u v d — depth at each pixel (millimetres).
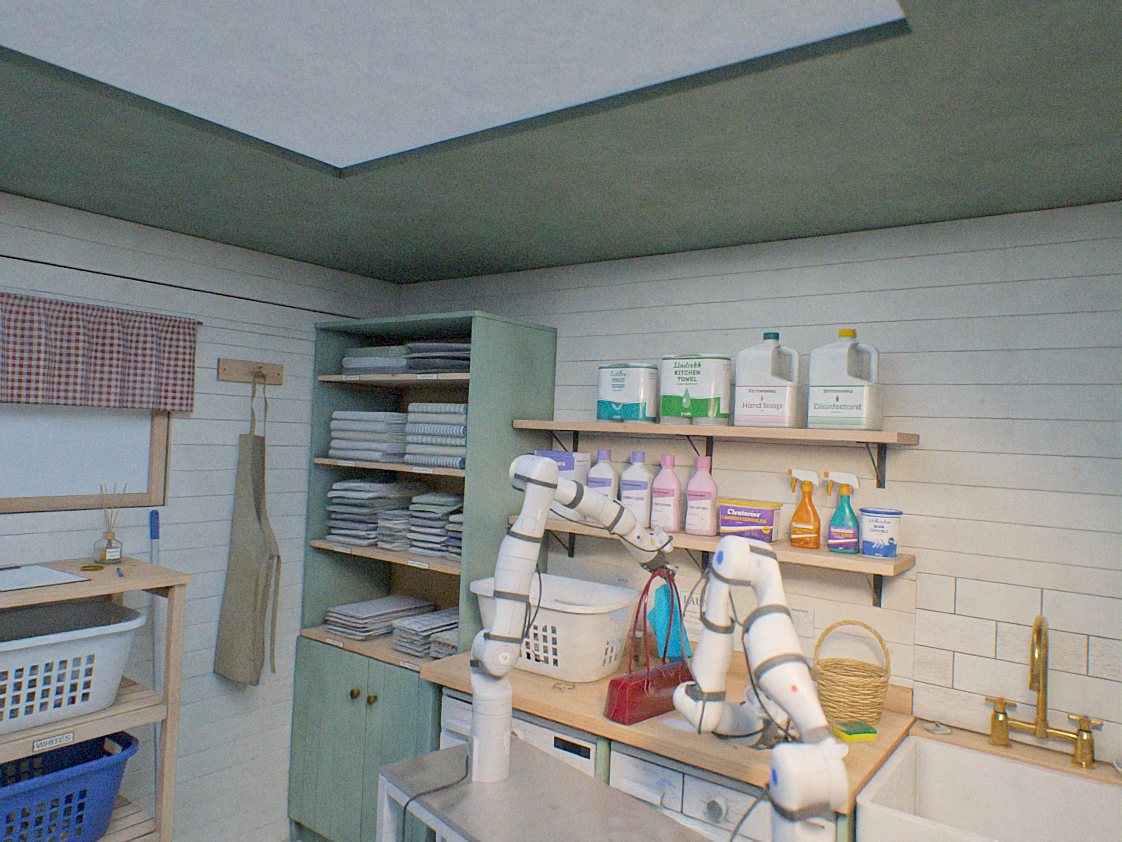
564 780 1790
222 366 2811
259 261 2944
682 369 2443
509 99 1568
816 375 2182
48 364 2322
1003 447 2064
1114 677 1888
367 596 3335
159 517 2660
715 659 1516
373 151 1899
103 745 2378
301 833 3084
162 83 1561
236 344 2875
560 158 1808
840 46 1264
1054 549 1985
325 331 3138
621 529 2006
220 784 2857
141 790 2629
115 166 2003
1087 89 1356
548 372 2925
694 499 2427
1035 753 1941
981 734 2055
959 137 1589
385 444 2922
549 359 2928
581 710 2080
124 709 2215
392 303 3474
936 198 1983
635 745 1953
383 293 3429
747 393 2293
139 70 1506
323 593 3153
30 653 2024
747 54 1344
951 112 1472
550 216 2298
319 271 3160
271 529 2851
